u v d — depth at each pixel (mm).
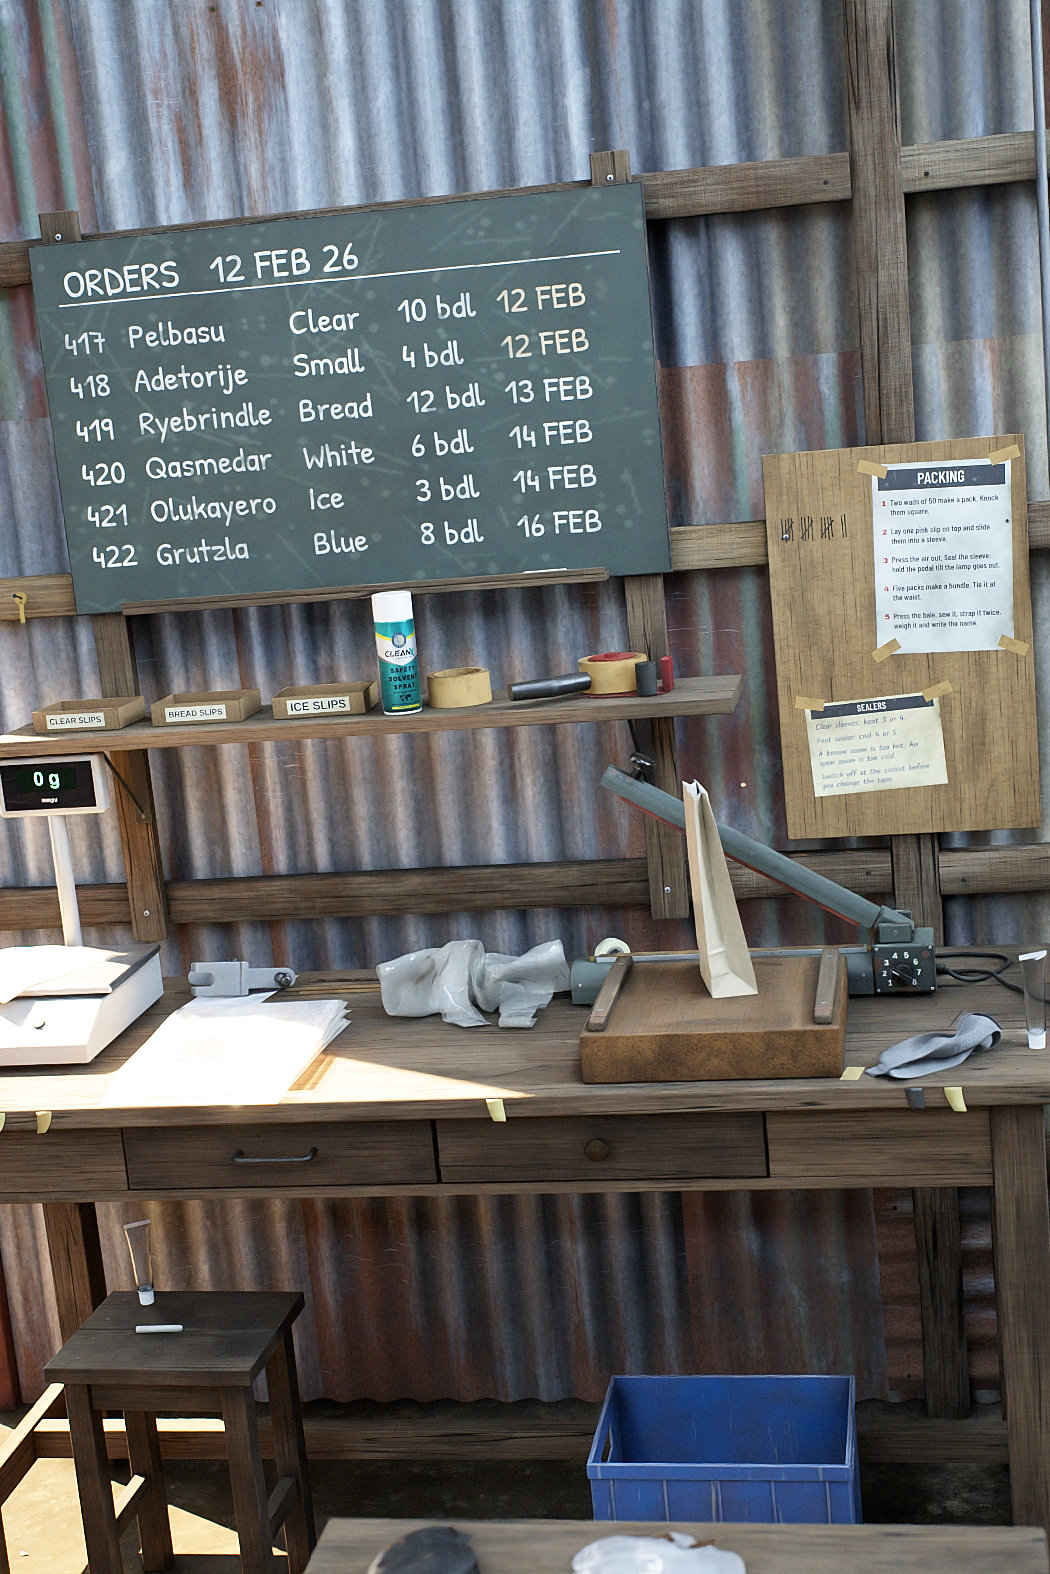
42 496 3685
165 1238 3920
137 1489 3346
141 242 3452
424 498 3457
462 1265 3836
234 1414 3124
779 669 3446
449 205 3355
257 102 3489
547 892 3604
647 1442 3295
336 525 3492
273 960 3787
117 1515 3274
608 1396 3223
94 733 3451
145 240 3450
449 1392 3899
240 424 3485
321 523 3496
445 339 3399
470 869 3636
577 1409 3816
